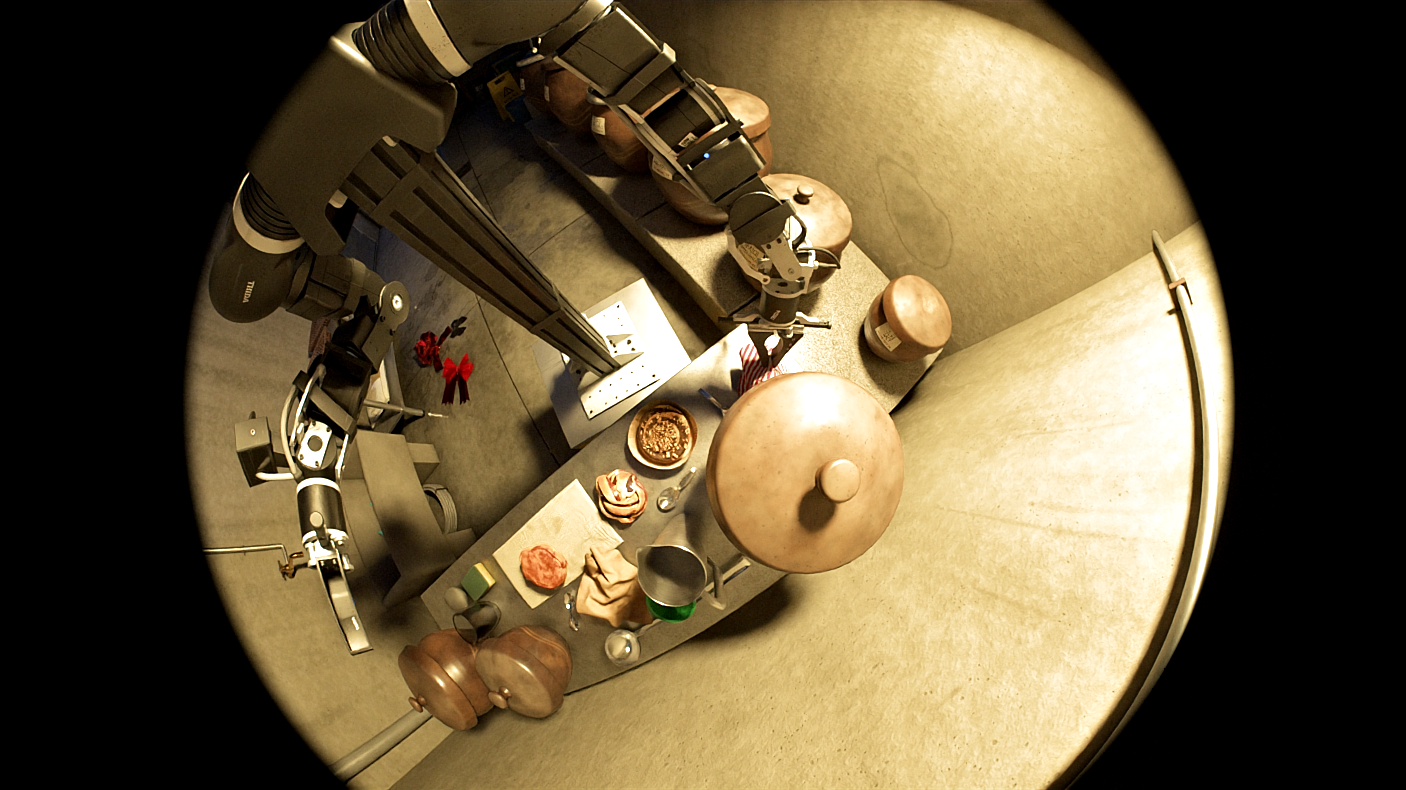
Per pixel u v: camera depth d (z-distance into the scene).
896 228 0.801
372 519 0.725
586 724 0.366
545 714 0.296
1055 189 0.223
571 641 0.493
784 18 0.356
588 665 0.482
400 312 0.233
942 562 0.295
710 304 1.068
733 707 0.293
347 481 0.665
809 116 0.691
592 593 0.477
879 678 0.206
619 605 0.489
